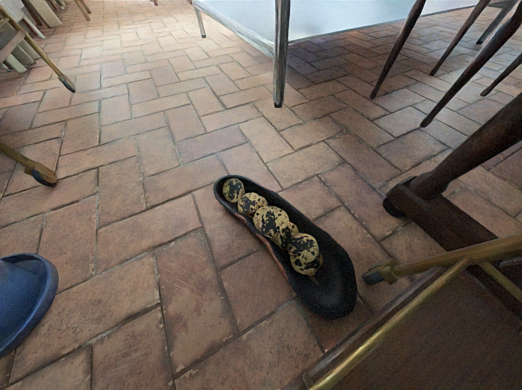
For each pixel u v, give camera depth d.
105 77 0.991
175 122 0.739
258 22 0.778
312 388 0.127
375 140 0.666
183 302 0.369
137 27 1.573
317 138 0.675
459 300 0.188
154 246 0.438
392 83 0.933
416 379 0.154
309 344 0.330
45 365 0.316
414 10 0.582
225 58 1.143
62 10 1.986
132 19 1.736
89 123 0.738
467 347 0.166
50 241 0.446
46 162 0.608
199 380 0.303
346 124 0.725
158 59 1.139
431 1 1.028
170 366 0.315
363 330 0.175
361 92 0.878
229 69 1.044
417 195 0.401
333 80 0.956
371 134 0.687
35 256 0.396
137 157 0.620
